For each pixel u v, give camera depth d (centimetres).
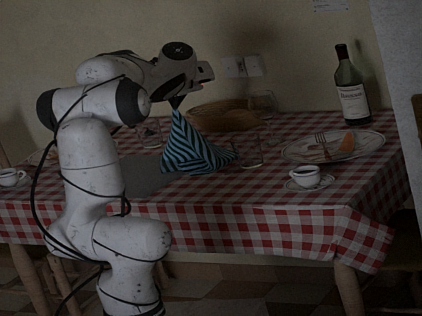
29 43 351.1
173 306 236.1
